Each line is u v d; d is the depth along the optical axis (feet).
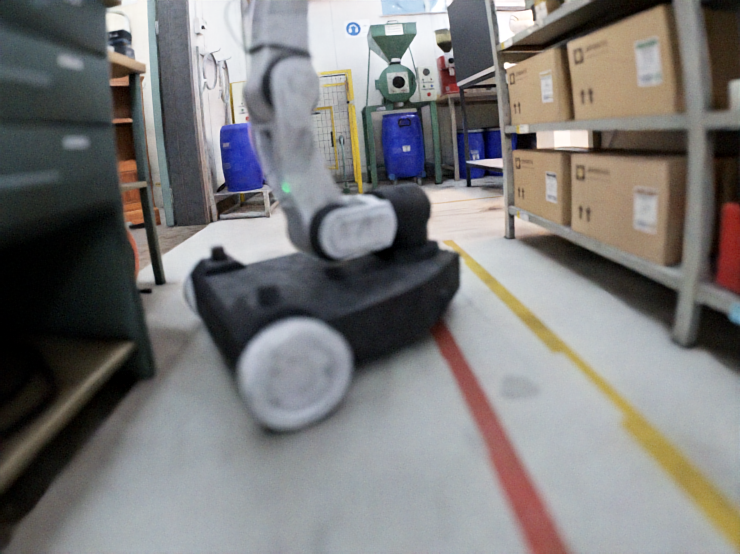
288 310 2.126
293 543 1.211
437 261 3.054
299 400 2.009
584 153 3.659
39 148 1.637
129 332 2.490
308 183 2.811
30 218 1.538
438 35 13.671
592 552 0.911
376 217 2.921
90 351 2.308
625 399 1.665
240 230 7.767
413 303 2.605
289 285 2.880
